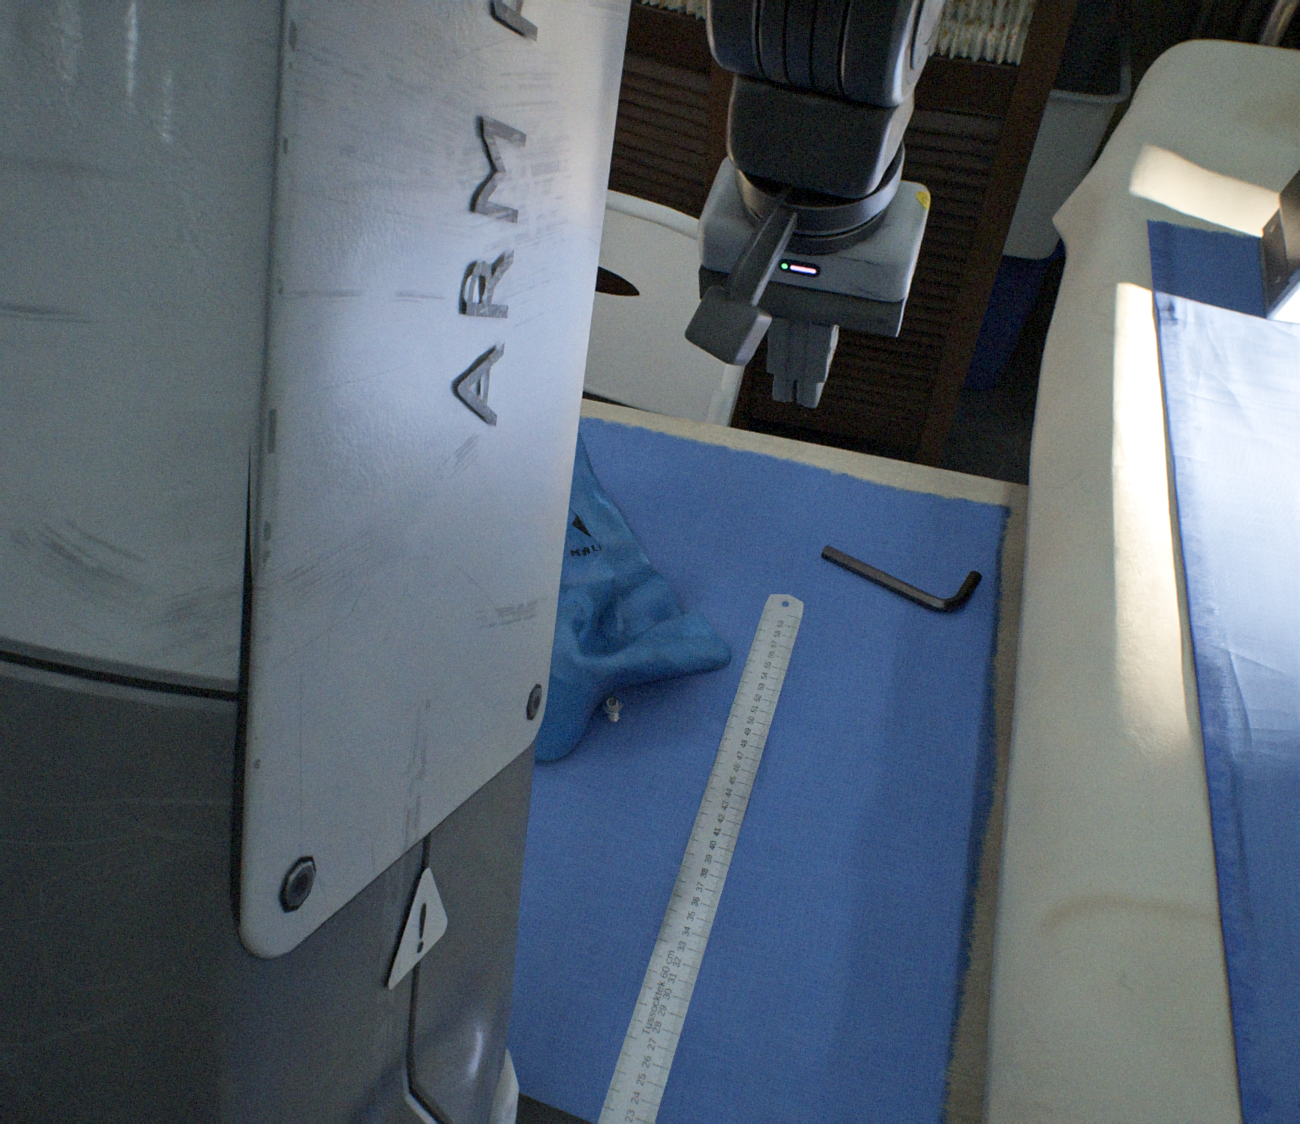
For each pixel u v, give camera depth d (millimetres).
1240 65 1064
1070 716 588
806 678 782
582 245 108
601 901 673
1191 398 743
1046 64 1348
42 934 68
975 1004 634
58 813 67
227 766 72
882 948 655
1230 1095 459
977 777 730
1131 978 487
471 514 96
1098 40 1875
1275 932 502
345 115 67
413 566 87
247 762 73
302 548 72
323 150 66
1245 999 481
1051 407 785
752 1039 621
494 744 112
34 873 67
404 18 71
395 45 70
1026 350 2179
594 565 806
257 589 70
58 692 65
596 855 693
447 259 83
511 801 123
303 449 70
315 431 71
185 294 62
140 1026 72
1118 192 913
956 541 868
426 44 74
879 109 390
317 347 69
